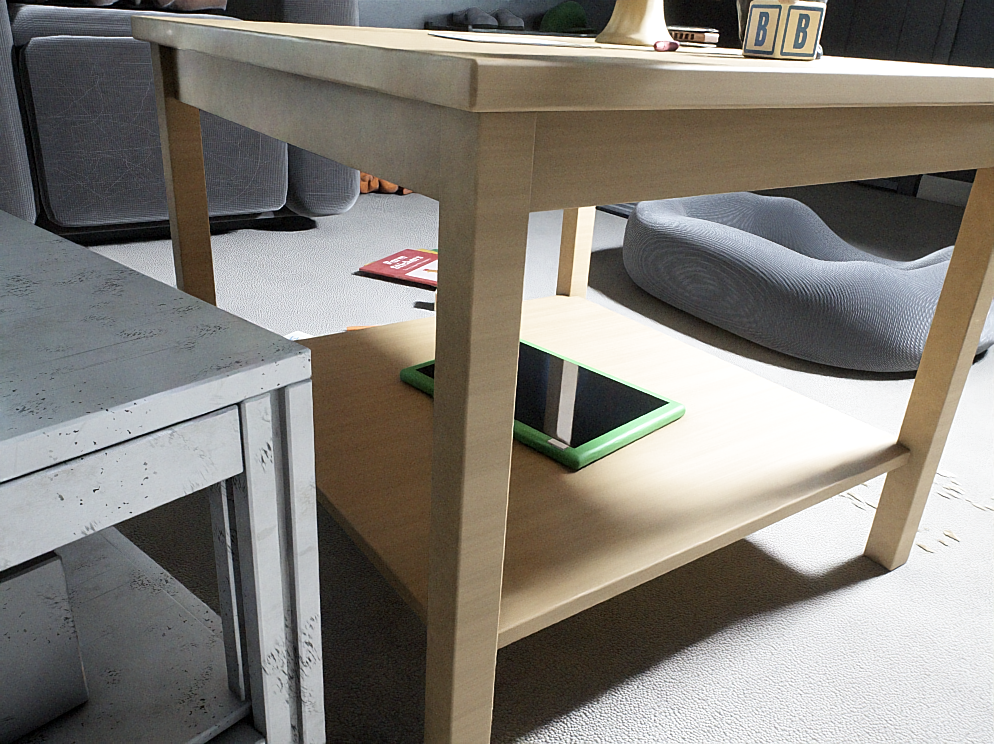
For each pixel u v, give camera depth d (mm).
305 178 1889
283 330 1408
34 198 1618
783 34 584
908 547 864
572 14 3142
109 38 1576
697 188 482
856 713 677
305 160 1871
